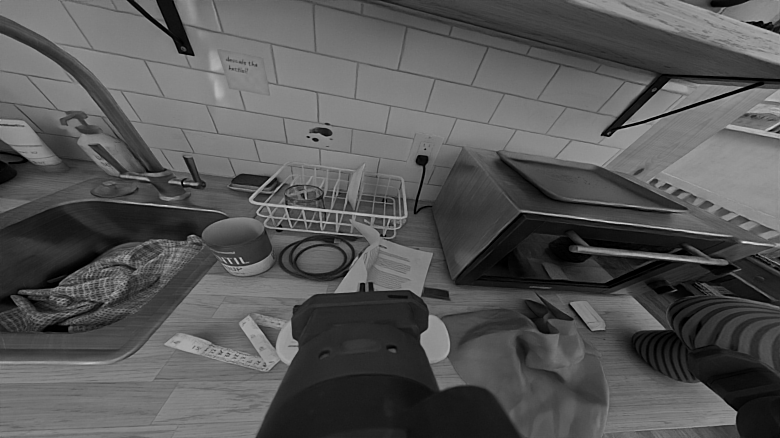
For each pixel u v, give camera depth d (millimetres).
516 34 376
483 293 434
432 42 391
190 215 493
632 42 286
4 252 370
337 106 472
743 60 264
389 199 666
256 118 487
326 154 562
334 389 90
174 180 463
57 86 430
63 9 348
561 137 541
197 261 377
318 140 531
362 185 560
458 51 402
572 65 423
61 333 266
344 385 91
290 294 360
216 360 272
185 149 542
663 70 404
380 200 652
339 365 103
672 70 389
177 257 475
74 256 458
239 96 452
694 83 461
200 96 450
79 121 445
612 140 550
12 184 447
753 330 264
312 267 412
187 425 224
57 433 206
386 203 612
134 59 400
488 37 387
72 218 447
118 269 448
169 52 393
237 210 501
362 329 131
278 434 78
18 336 256
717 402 340
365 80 435
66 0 340
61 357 247
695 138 641
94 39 377
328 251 451
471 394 81
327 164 586
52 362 243
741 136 1760
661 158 693
